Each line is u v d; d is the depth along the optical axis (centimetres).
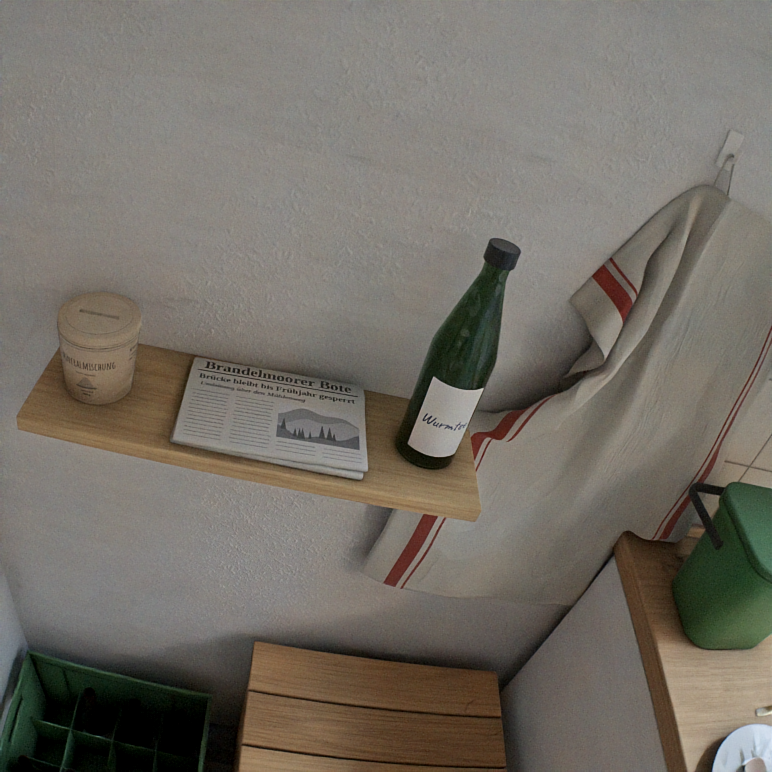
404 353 77.8
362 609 109.7
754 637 77.3
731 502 75.3
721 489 84.7
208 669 124.8
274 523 96.1
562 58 56.0
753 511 75.0
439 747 101.9
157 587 107.2
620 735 79.2
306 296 73.1
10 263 69.3
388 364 78.7
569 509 90.1
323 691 105.6
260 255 69.9
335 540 98.3
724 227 65.7
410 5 53.3
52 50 54.1
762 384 79.1
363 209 66.7
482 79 57.9
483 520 90.1
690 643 79.1
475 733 105.5
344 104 59.7
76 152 61.5
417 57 56.6
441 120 60.6
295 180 64.6
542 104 59.2
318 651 111.8
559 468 88.2
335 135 61.7
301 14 53.8
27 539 100.7
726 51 53.7
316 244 69.2
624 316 68.4
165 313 74.2
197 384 71.2
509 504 90.4
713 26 52.2
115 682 119.9
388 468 70.9
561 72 57.0
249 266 70.7
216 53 55.9
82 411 65.1
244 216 67.0
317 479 66.9
